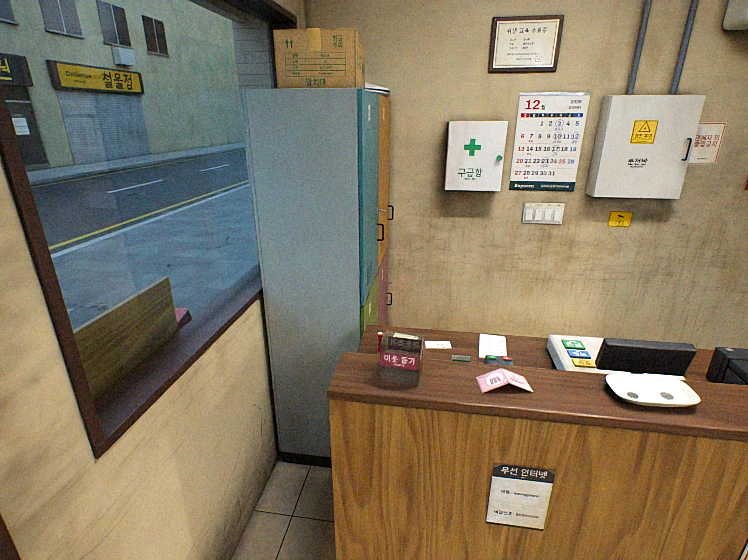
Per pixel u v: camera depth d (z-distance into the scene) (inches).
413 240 101.00
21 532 30.93
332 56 59.59
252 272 78.68
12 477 30.02
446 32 84.39
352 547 48.93
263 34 94.16
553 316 102.36
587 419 37.19
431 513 45.06
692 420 36.45
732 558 40.98
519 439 39.88
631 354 43.14
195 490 54.59
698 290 94.78
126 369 50.16
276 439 83.80
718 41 78.07
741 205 87.26
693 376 51.23
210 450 57.90
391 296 103.67
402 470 43.53
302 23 85.73
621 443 38.30
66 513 34.79
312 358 74.16
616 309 99.30
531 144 89.13
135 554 43.61
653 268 94.59
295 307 70.96
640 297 97.39
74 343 34.19
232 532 66.18
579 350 52.33
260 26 93.67
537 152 89.51
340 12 86.05
